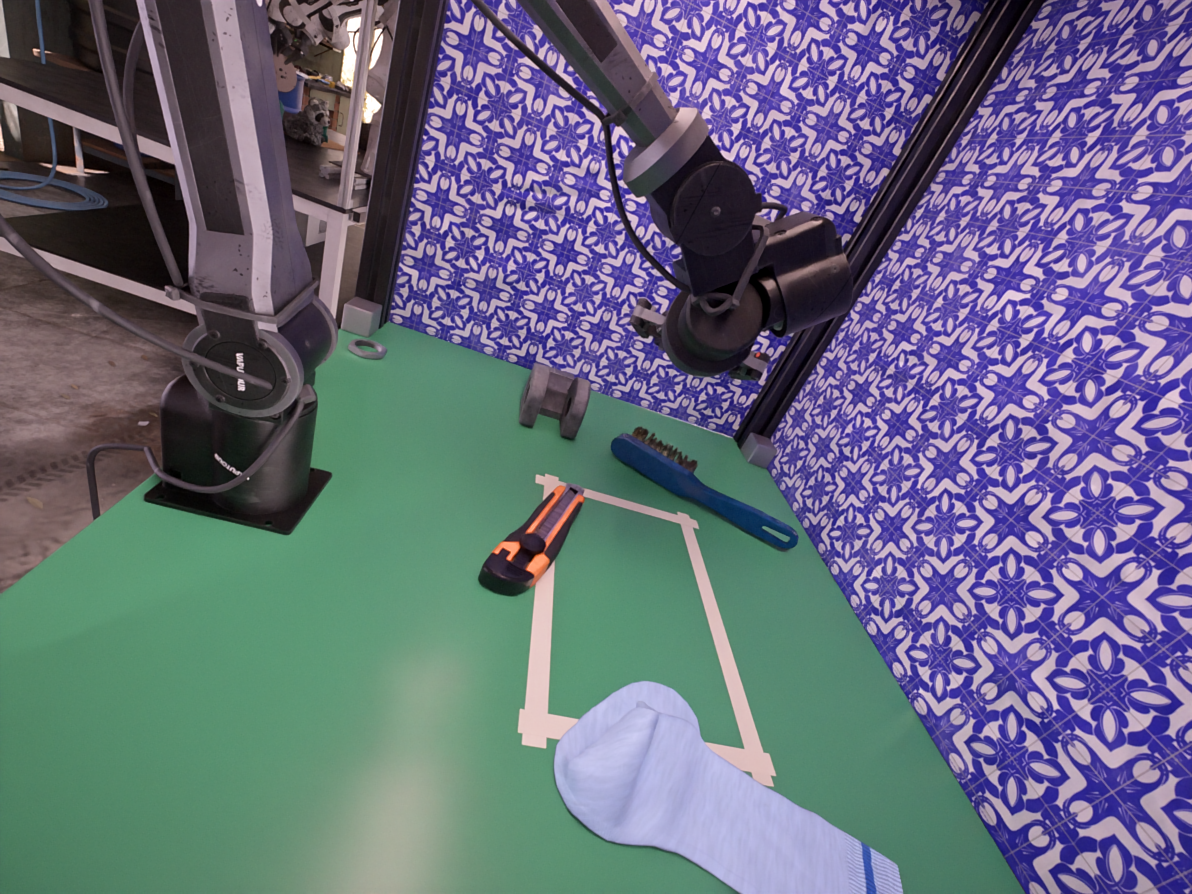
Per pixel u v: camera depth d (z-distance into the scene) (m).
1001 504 0.440
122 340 1.898
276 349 0.294
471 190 0.657
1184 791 0.290
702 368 0.403
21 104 1.568
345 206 1.721
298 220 2.706
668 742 0.330
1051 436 0.418
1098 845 0.318
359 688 0.294
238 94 0.245
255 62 0.251
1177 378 0.350
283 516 0.371
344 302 2.351
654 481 0.636
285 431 0.330
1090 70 0.479
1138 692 0.322
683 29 0.583
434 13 0.534
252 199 0.267
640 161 0.287
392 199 0.622
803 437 0.742
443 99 0.605
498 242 0.690
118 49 2.714
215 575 0.318
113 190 3.037
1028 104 0.536
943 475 0.503
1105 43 0.472
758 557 0.578
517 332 0.756
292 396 0.311
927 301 0.591
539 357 0.777
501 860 0.251
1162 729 0.306
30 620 0.260
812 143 0.648
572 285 0.725
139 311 2.095
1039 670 0.377
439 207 0.665
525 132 0.627
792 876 0.294
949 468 0.499
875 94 0.624
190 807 0.224
